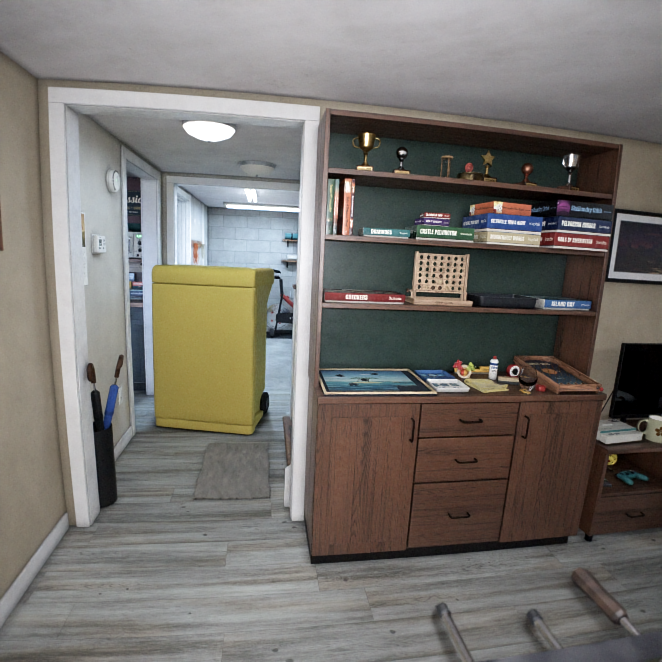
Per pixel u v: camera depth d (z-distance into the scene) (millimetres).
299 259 2063
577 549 2147
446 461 1927
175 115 1910
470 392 1926
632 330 2421
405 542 1980
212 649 1510
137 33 1357
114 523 2192
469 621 1686
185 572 1885
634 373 2303
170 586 1797
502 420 1930
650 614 1718
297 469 2254
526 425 1955
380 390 1866
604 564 2034
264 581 1862
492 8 1131
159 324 3276
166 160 3445
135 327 4078
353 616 1695
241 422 3344
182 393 3351
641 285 2374
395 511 1935
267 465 2888
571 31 1211
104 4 1182
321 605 1745
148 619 1619
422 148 2032
